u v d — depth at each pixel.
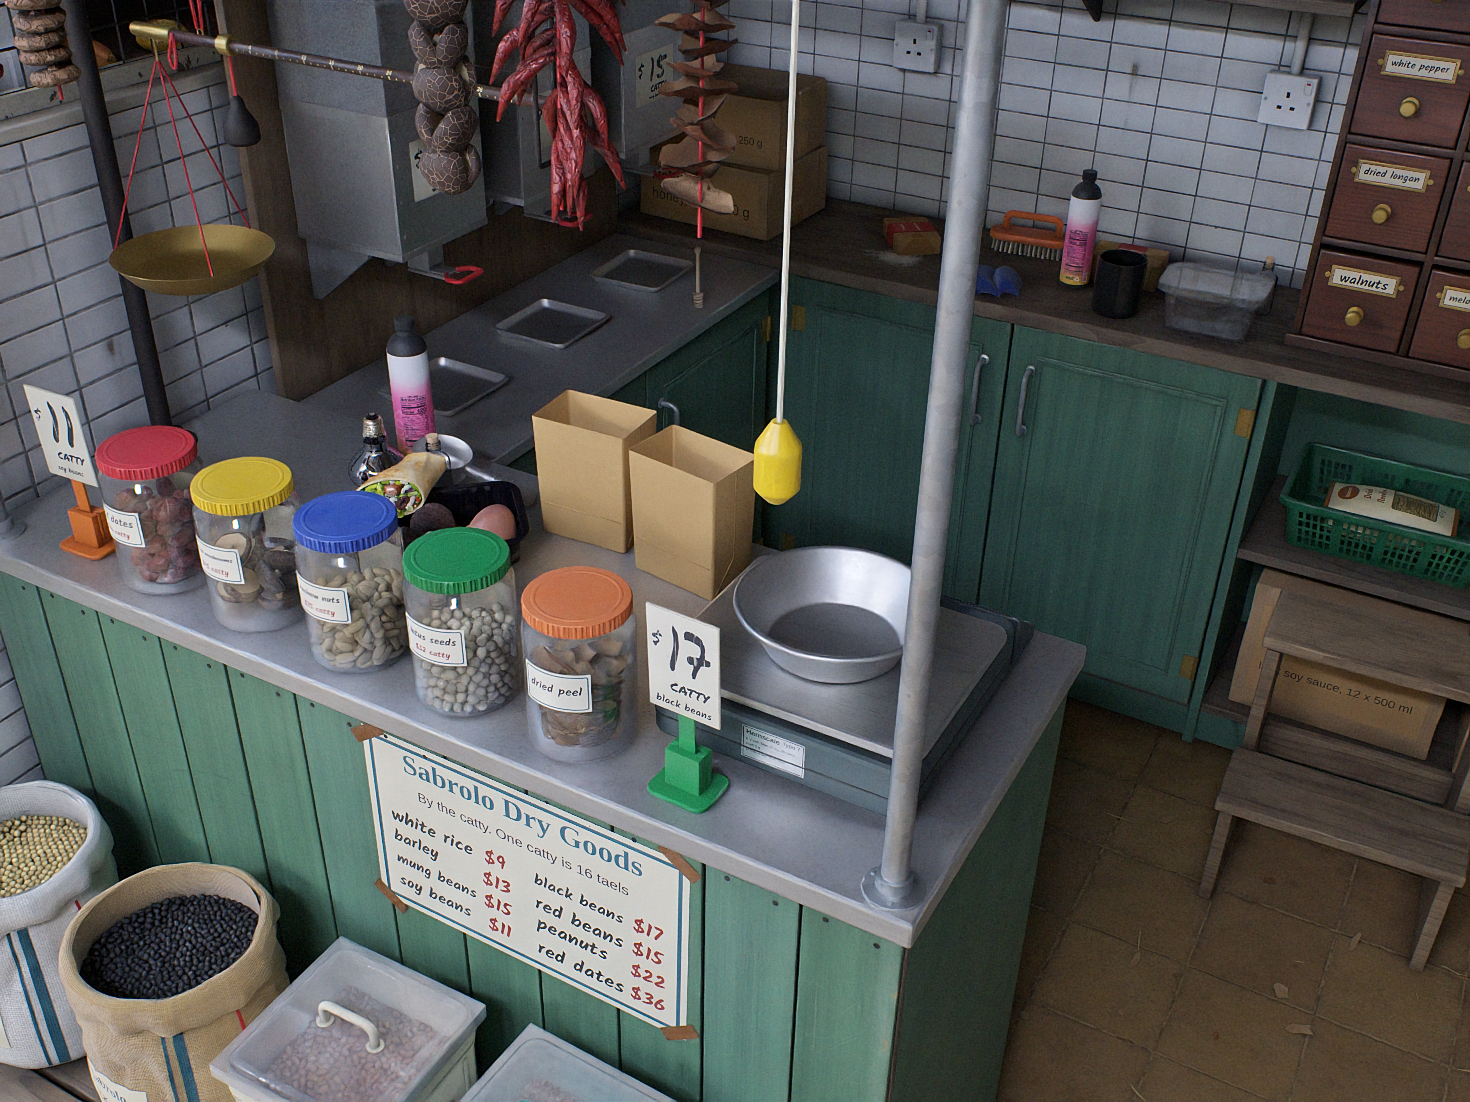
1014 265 2.757
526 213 2.404
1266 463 2.643
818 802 1.448
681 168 1.017
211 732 1.771
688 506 1.694
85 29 1.756
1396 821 2.353
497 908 1.640
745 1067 1.550
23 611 1.861
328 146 2.047
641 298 2.637
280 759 1.723
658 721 1.511
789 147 0.665
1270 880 2.544
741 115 2.769
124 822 1.995
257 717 1.706
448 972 1.757
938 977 1.514
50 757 2.013
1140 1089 2.173
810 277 2.757
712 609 1.564
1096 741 2.859
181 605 1.716
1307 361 2.412
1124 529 2.689
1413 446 2.705
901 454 2.854
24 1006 1.810
